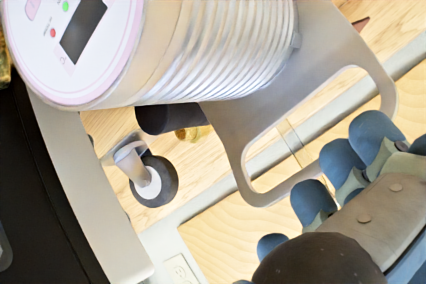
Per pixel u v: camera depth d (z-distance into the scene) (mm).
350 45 164
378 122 86
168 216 688
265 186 542
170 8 100
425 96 387
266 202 193
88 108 120
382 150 81
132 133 434
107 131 391
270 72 181
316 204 107
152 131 336
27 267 139
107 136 404
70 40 114
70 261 155
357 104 458
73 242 162
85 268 158
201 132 458
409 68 406
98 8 102
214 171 559
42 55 126
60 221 164
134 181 456
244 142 214
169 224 689
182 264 677
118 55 105
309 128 504
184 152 590
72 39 113
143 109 339
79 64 116
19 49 134
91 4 103
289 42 172
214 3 114
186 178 594
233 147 221
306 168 176
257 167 562
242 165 214
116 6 99
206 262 628
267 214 545
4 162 159
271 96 201
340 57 168
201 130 458
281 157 536
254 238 563
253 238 564
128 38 101
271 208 540
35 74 133
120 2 98
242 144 215
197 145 572
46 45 122
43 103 195
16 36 132
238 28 133
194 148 577
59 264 151
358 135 89
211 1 114
